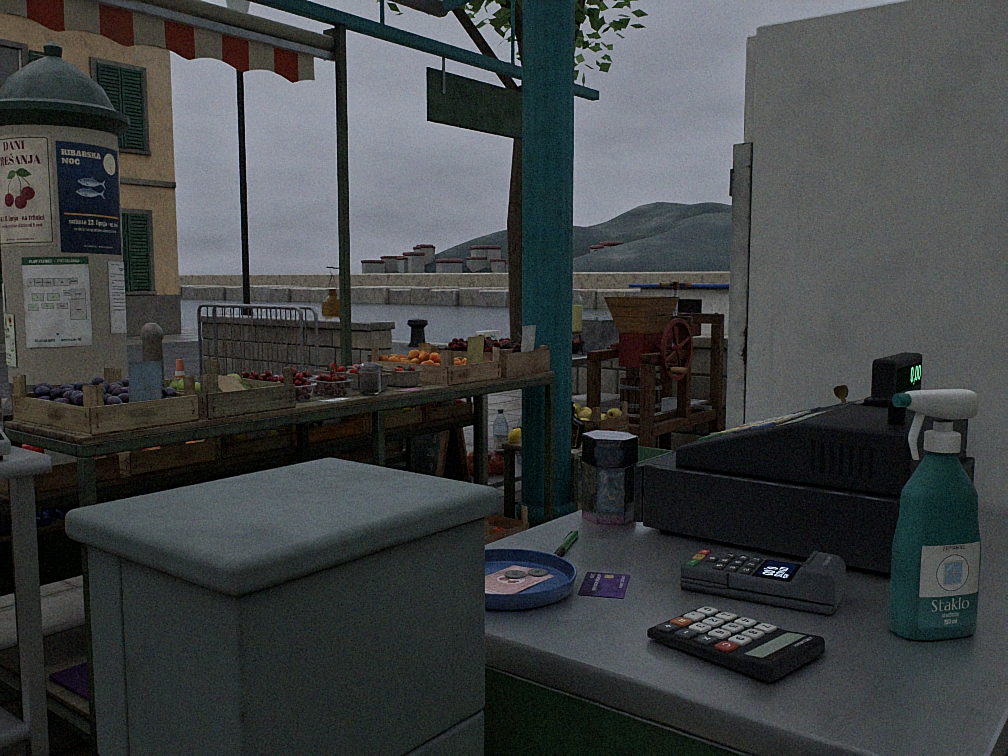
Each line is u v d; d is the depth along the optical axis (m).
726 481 1.223
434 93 4.811
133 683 0.686
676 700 0.801
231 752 0.612
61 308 7.015
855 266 1.538
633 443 1.357
